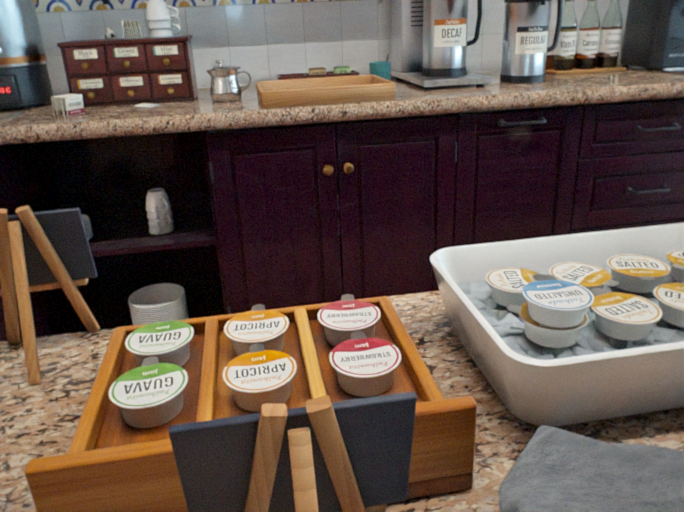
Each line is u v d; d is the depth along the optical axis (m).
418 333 0.508
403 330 0.463
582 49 2.282
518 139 1.944
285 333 0.493
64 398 0.440
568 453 0.295
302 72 2.371
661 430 0.382
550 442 0.309
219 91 1.907
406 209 1.965
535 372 0.350
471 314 0.412
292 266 1.968
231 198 1.844
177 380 0.398
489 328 0.384
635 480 0.257
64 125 1.654
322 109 1.761
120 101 1.962
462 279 0.518
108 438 0.378
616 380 0.364
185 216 2.169
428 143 1.894
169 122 1.694
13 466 0.374
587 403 0.373
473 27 2.425
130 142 2.344
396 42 2.270
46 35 2.165
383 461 0.246
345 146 1.848
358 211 1.944
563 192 2.042
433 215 1.997
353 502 0.247
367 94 1.810
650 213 2.136
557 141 1.971
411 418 0.233
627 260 0.494
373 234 1.977
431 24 2.025
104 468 0.292
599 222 2.112
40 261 0.488
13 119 1.754
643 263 0.487
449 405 0.319
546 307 0.387
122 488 0.298
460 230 2.026
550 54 2.342
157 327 0.468
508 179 1.990
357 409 0.225
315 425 0.216
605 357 0.350
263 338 0.445
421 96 1.871
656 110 1.990
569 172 2.018
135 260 2.524
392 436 0.237
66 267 0.497
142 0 2.177
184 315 2.155
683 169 2.103
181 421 0.391
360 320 0.465
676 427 0.384
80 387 0.452
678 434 0.378
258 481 0.228
